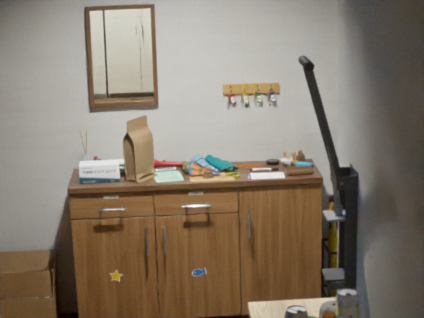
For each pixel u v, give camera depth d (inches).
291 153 190.64
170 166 187.95
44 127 186.77
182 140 188.85
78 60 183.83
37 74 184.08
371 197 98.84
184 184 175.89
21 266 191.73
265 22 183.85
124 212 177.13
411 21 79.03
